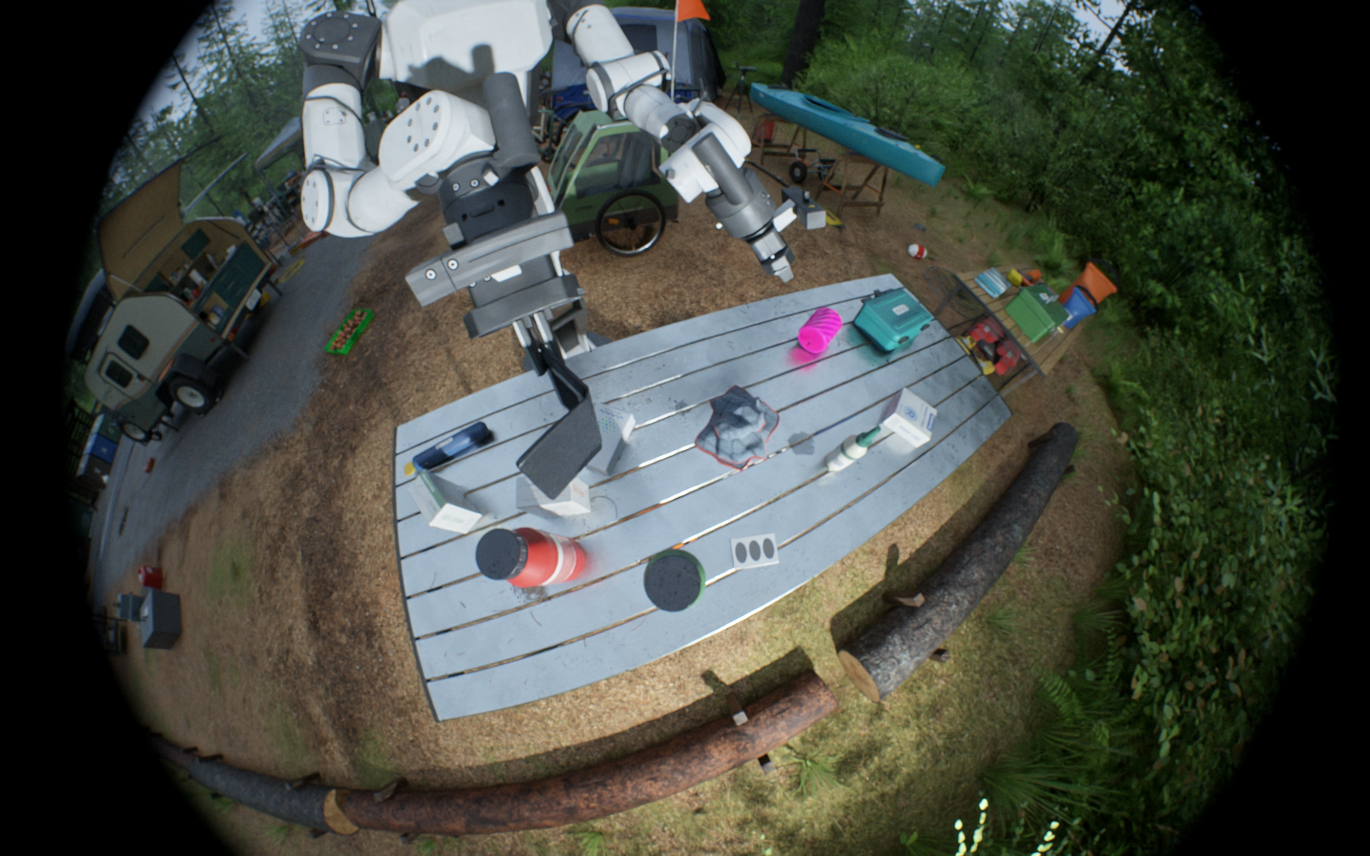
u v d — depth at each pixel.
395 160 0.151
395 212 0.222
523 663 0.349
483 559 0.250
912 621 0.844
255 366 1.327
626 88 0.335
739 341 0.660
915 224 2.736
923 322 0.659
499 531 0.264
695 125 0.344
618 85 0.326
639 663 0.370
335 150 0.162
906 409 0.554
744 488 0.508
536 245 0.181
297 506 0.941
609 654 0.373
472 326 0.233
